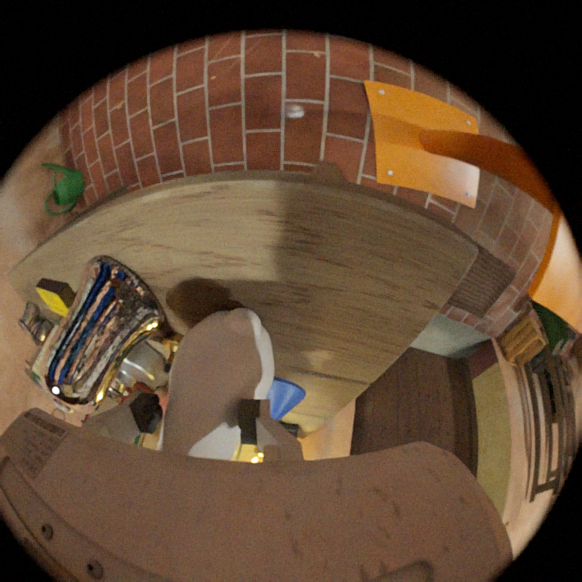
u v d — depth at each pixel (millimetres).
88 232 87
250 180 63
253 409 87
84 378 96
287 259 92
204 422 88
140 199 70
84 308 101
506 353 703
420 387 1019
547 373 476
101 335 110
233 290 119
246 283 112
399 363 1110
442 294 78
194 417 88
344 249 79
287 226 77
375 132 313
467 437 804
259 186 63
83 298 102
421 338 1089
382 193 64
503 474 391
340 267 88
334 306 110
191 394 92
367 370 159
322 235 76
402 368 1091
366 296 98
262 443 81
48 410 542
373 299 98
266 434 75
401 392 1008
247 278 108
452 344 1024
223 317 117
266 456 60
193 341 107
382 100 178
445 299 79
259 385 112
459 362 1097
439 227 53
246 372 105
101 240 94
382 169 430
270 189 63
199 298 132
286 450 63
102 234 89
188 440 83
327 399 235
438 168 316
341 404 240
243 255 95
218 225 82
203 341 105
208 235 88
